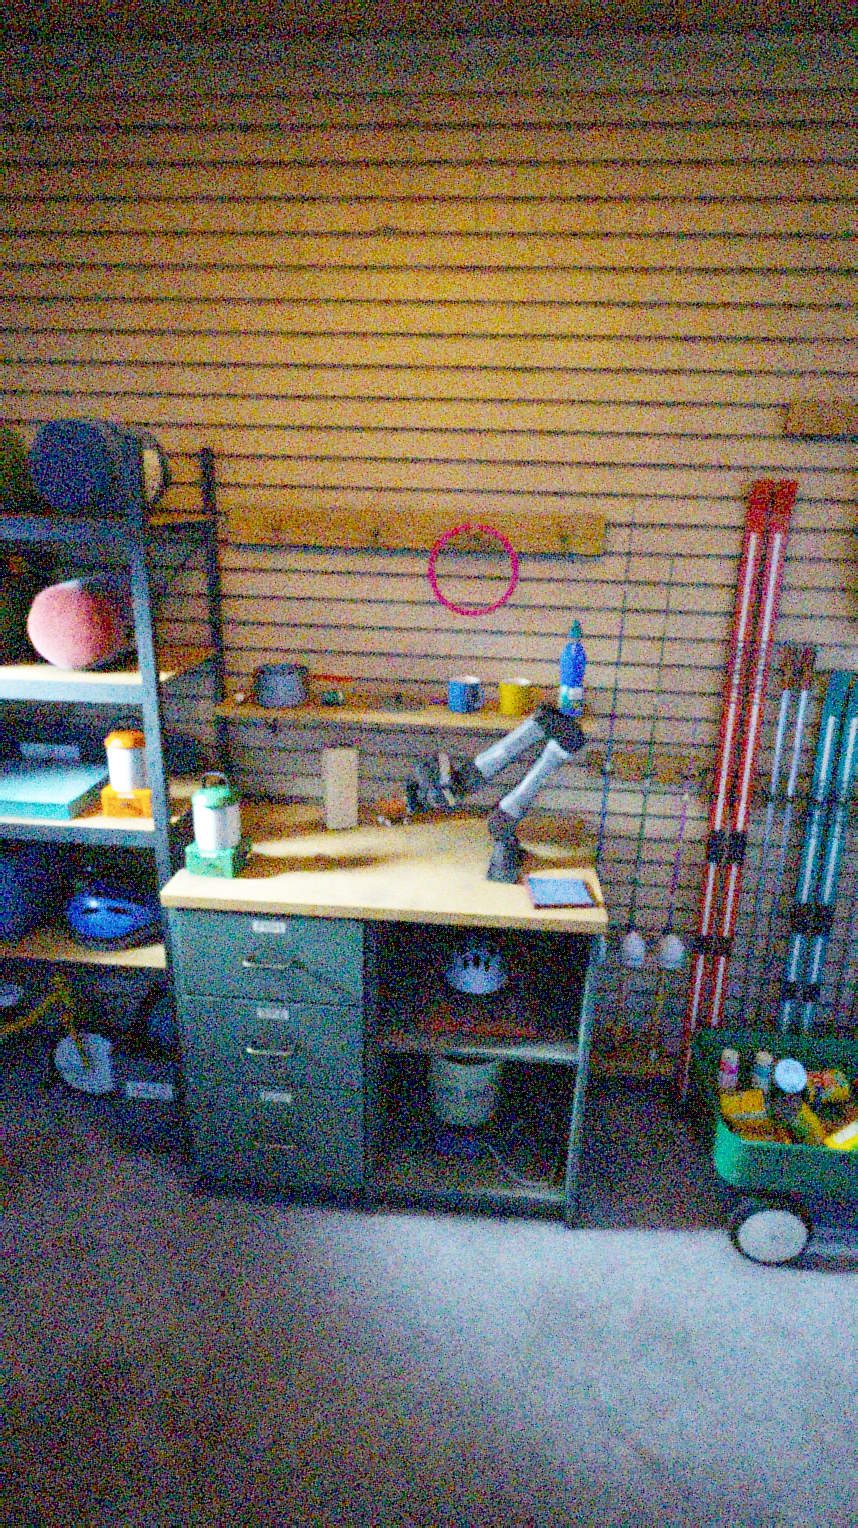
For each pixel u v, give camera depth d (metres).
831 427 1.906
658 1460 1.524
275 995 1.845
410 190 1.852
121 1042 2.191
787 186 1.792
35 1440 1.531
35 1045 2.599
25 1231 1.955
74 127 1.876
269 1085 1.923
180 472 2.082
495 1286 1.850
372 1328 1.751
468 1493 1.467
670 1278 1.880
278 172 1.867
